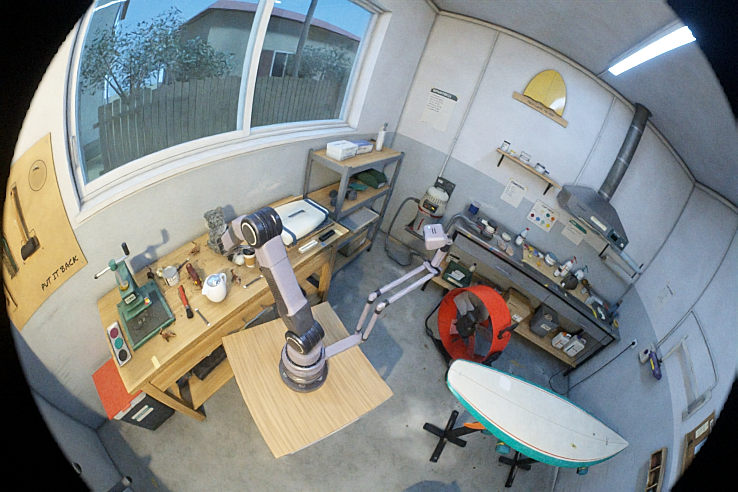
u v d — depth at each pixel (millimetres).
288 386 792
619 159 1258
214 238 1001
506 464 1201
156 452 592
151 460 514
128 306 521
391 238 3155
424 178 2590
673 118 516
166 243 888
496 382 971
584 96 1301
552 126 1638
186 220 956
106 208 493
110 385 485
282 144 1297
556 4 563
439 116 2174
